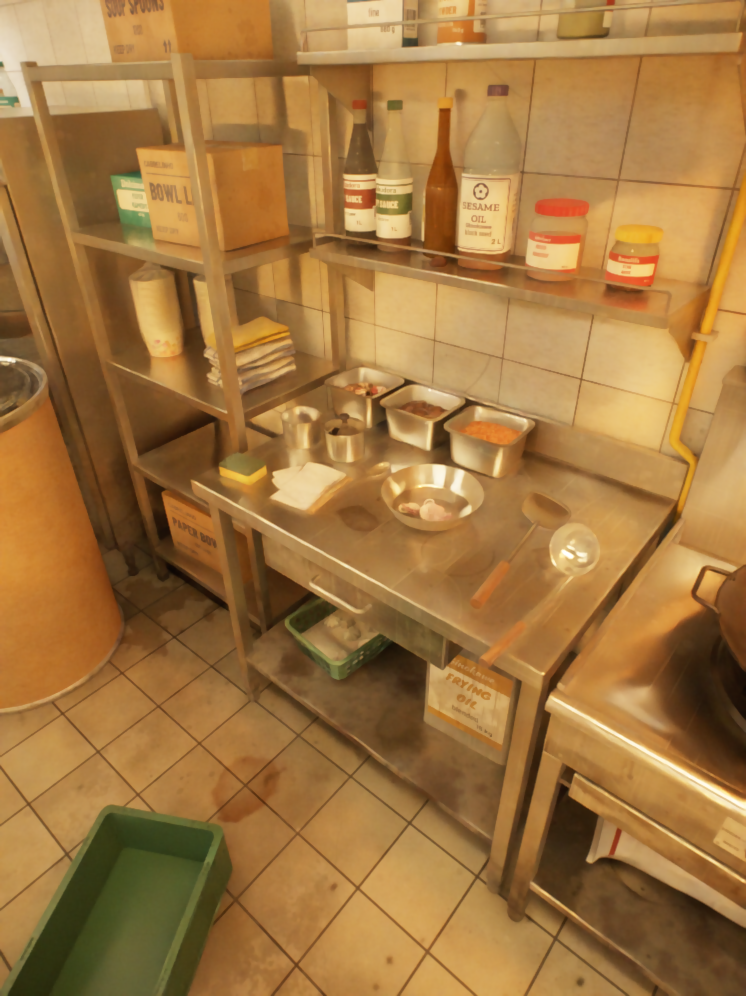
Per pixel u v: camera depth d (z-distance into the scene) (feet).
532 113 4.023
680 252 3.824
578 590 3.703
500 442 4.714
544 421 4.859
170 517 7.194
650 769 2.885
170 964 3.934
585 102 3.801
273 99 5.303
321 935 4.559
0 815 5.345
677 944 3.935
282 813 5.316
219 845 4.552
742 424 3.805
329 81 4.369
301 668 5.770
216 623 7.172
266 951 4.482
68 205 5.404
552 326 4.574
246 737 5.932
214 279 4.480
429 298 5.165
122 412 6.511
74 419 6.456
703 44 2.751
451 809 4.647
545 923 4.598
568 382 4.687
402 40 3.921
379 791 5.464
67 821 5.291
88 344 6.281
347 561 3.959
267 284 6.372
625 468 4.587
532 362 4.809
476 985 4.294
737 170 3.465
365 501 4.508
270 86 5.264
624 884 4.229
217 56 4.306
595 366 4.495
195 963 4.348
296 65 4.380
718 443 3.946
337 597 4.168
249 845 5.101
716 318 3.855
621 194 3.895
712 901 4.006
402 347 5.582
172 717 6.131
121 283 6.318
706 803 2.760
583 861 4.356
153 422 7.193
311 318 6.173
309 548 4.110
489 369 5.090
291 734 5.950
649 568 3.886
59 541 5.786
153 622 7.202
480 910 4.677
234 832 5.190
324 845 5.090
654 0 3.375
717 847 2.984
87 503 7.862
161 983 3.864
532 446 5.031
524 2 3.777
